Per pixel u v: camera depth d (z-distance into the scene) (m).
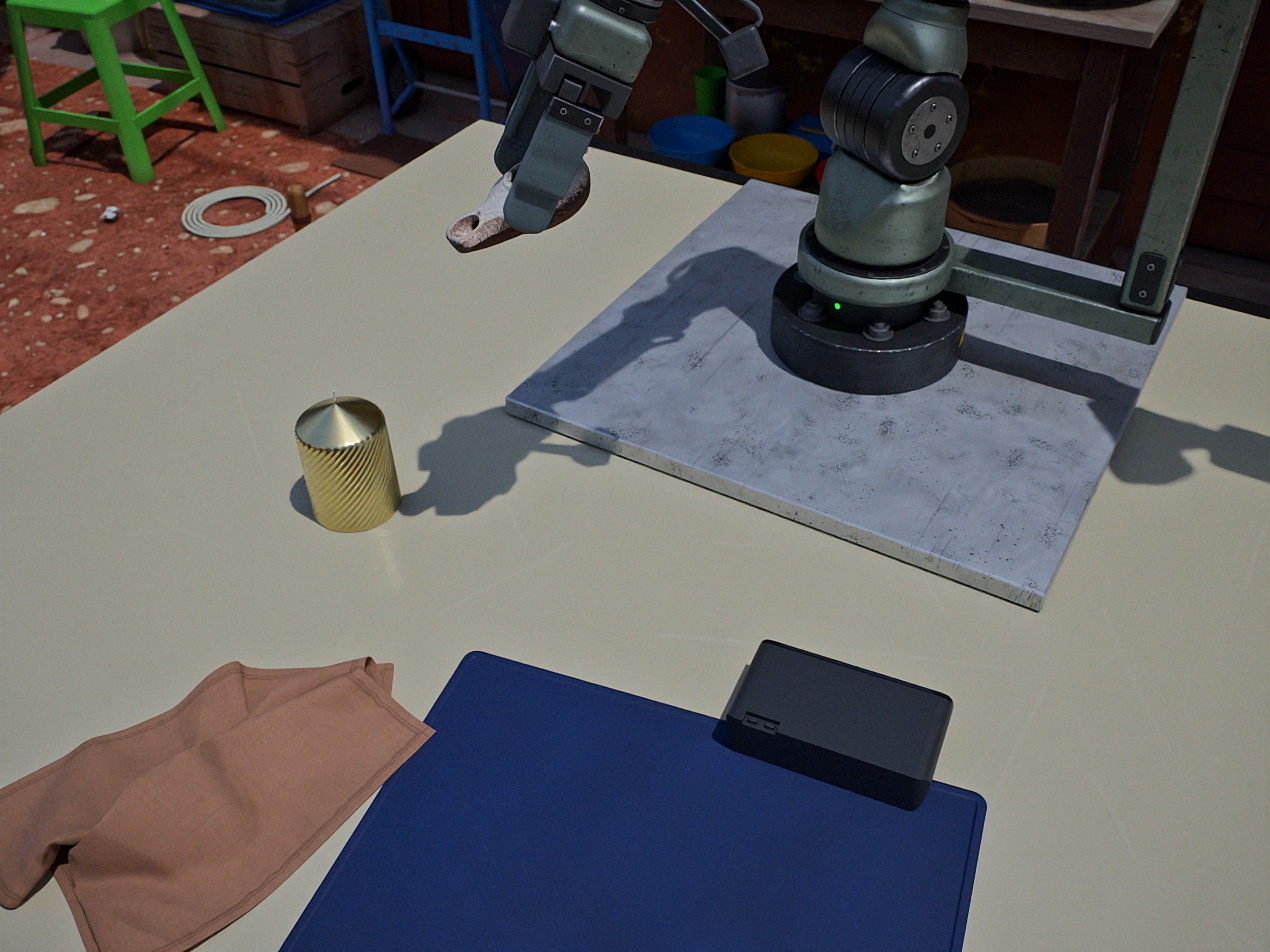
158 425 1.028
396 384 1.068
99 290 2.674
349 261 1.235
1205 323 1.122
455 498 0.949
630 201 1.325
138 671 0.818
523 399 1.016
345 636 0.839
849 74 0.921
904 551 0.878
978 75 2.682
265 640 0.838
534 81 0.736
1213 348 1.090
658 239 1.259
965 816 0.719
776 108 2.685
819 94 2.908
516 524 0.925
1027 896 0.680
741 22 2.903
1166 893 0.680
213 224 2.893
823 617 0.846
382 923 0.672
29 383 2.412
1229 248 2.690
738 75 0.693
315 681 0.781
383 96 3.183
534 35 0.673
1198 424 1.006
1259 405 1.024
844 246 0.971
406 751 0.761
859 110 0.909
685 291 1.144
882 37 0.898
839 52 2.819
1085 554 0.890
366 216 1.308
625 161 1.400
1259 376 1.056
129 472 0.981
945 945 0.657
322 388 1.066
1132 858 0.697
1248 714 0.775
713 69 2.792
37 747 0.771
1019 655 0.816
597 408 1.005
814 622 0.842
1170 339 1.103
